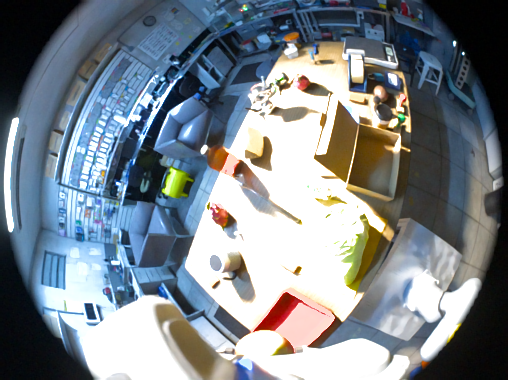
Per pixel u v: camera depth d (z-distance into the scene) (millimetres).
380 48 350
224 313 1409
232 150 706
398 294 292
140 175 2007
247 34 2188
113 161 1924
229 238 591
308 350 86
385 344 435
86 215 1544
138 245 1627
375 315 312
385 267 371
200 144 1784
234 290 516
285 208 506
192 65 2128
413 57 519
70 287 568
